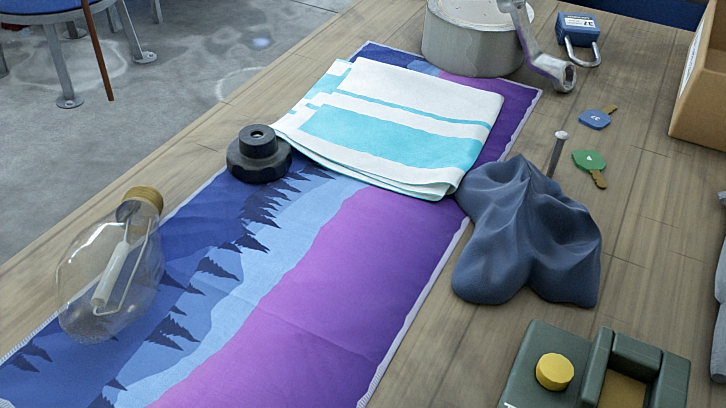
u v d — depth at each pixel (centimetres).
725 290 37.1
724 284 37.5
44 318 35.2
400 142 48.7
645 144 51.0
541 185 42.4
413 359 34.2
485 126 50.0
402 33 64.2
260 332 35.0
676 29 67.9
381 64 56.8
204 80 221.5
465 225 42.5
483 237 38.1
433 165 46.3
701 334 36.5
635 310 37.6
